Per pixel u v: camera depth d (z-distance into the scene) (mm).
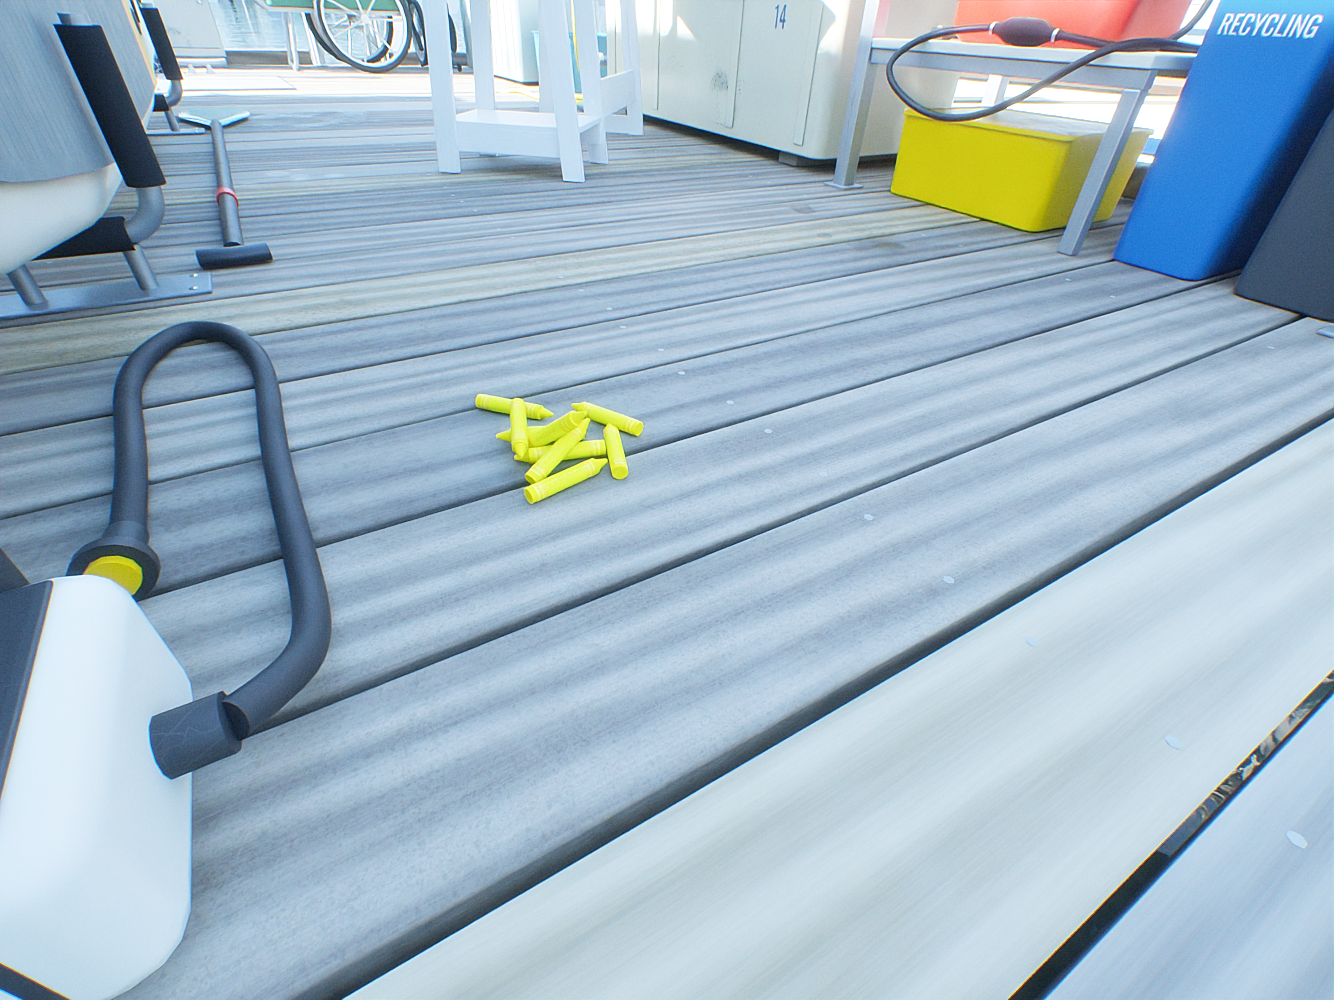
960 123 1292
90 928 208
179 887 246
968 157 1304
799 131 1633
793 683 378
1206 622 429
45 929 197
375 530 486
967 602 437
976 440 613
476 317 809
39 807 200
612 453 545
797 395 670
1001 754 345
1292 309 930
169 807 260
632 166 1652
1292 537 506
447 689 366
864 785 328
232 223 1011
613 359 725
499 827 305
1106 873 298
